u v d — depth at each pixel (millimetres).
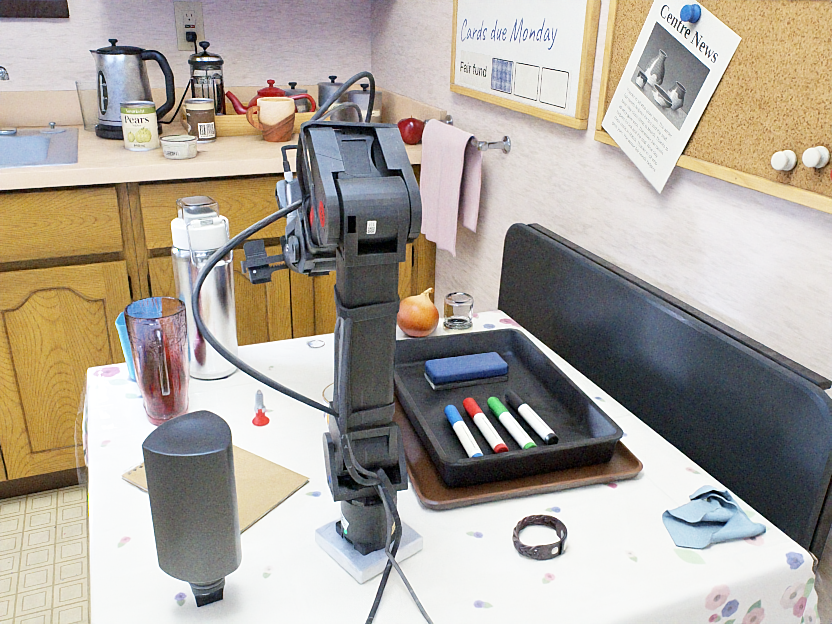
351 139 715
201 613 747
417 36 2144
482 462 921
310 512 895
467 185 1857
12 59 2142
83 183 1745
